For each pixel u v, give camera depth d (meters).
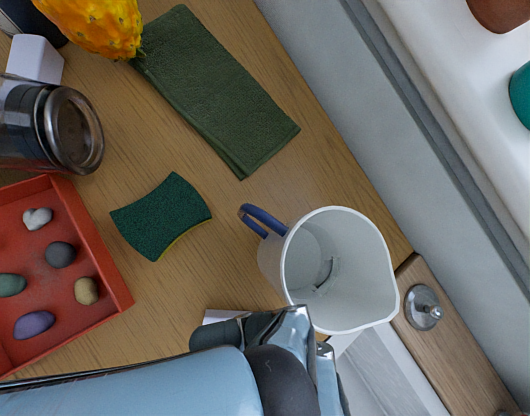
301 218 0.148
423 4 0.167
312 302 0.199
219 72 0.265
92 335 0.203
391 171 0.271
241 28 0.293
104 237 0.216
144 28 0.246
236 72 0.270
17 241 0.196
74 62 0.232
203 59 0.262
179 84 0.249
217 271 0.240
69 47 0.233
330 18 0.228
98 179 0.222
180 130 0.252
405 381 0.294
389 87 0.217
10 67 0.193
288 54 0.306
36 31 0.207
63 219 0.207
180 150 0.248
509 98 0.179
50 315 0.187
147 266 0.223
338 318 0.162
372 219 0.305
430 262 0.302
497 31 0.184
